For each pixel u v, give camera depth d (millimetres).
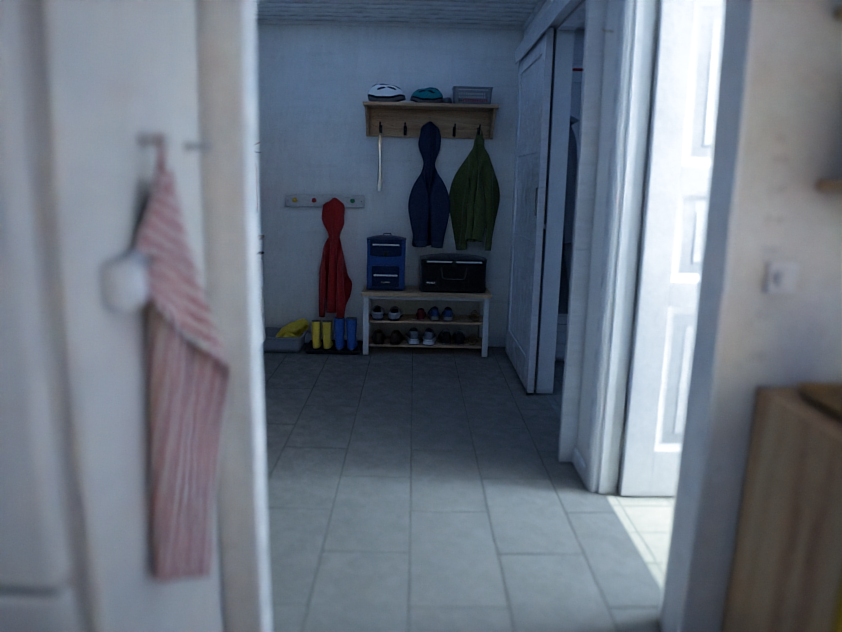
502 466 2983
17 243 789
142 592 1118
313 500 2624
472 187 4802
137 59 1056
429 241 4947
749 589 1513
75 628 931
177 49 1234
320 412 3619
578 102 4382
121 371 1031
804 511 1308
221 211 1427
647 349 2573
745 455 1554
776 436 1424
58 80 819
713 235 1526
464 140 4856
